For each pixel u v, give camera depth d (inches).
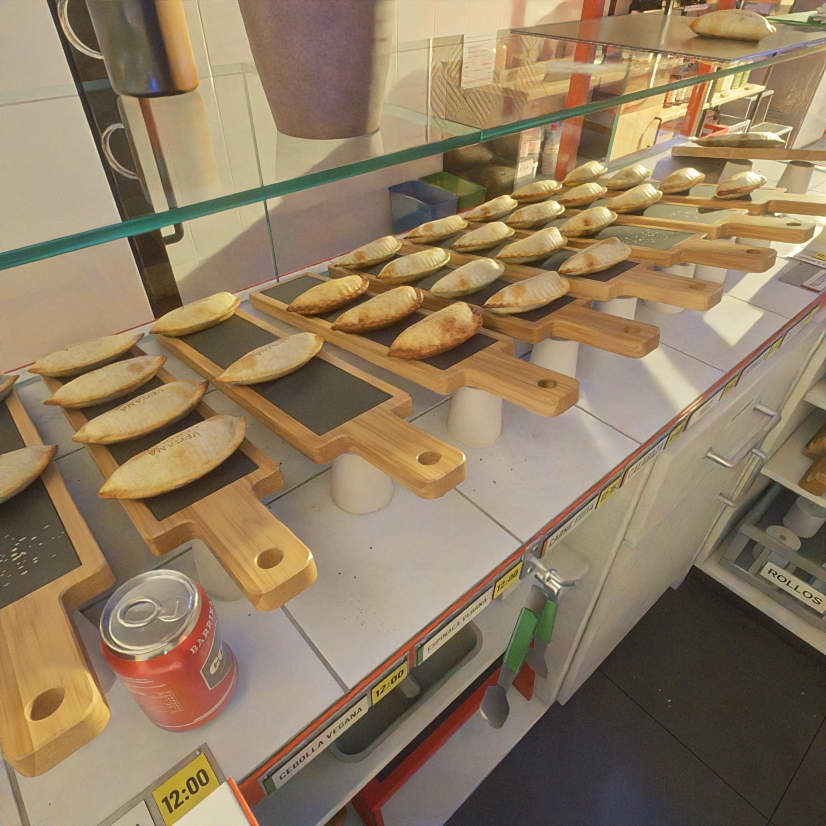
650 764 45.81
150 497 17.07
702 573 57.85
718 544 56.18
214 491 16.98
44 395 26.40
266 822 23.21
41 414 25.37
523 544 20.16
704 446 29.89
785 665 52.07
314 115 15.83
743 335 30.62
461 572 19.20
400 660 17.03
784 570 49.40
